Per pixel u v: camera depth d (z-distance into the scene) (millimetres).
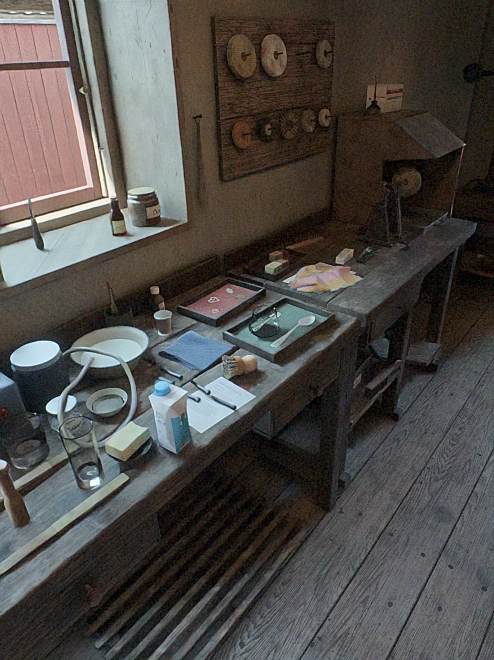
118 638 1495
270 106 1775
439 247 2020
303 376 1304
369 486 2015
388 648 1464
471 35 3194
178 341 1393
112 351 1317
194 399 1168
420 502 1935
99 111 1616
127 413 1141
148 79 1480
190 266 1731
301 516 1895
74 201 1707
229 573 1658
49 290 1318
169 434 995
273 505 1903
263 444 1997
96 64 1542
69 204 1695
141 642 1468
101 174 1735
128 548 955
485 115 3574
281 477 2072
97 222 1660
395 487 2006
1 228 1512
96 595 864
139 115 1571
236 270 1867
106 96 1604
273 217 2041
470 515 1873
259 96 1712
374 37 2240
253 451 2212
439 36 2801
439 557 1735
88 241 1492
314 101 1982
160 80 1451
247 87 1651
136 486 947
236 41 1513
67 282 1354
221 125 1609
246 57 1562
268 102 1760
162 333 1451
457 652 1447
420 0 2485
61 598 846
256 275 1800
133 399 1157
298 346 1373
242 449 2225
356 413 1928
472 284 3700
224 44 1513
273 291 1752
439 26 2760
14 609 746
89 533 856
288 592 1629
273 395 1202
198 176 1627
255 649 1474
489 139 3623
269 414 1274
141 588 1654
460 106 3435
